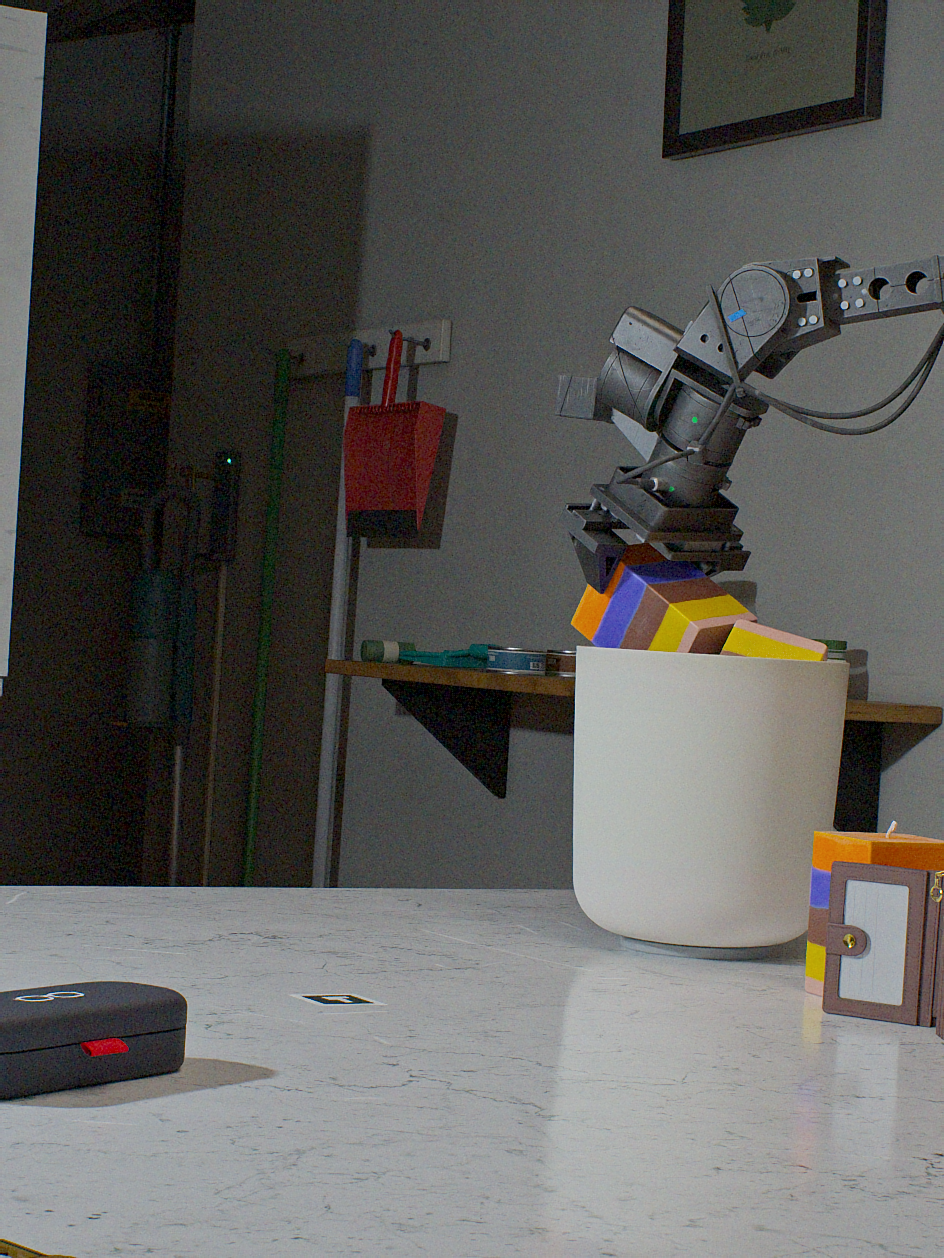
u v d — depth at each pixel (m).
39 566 6.498
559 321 4.133
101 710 6.594
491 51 4.353
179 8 6.642
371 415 4.526
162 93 6.593
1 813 6.467
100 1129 1.146
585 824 1.920
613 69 4.041
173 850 5.049
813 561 3.564
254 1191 1.042
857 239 3.520
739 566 2.022
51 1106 1.192
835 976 1.653
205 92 5.292
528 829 4.133
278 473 4.801
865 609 3.466
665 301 3.891
